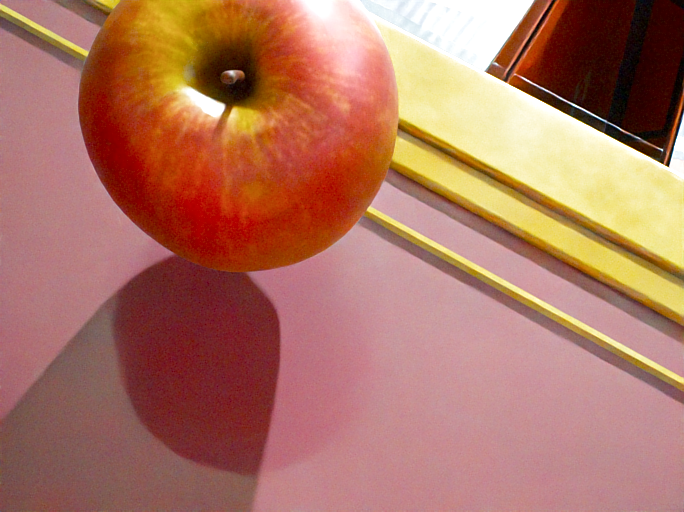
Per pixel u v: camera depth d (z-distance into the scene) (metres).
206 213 0.349
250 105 0.349
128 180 0.353
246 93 0.354
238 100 0.352
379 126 0.357
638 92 0.905
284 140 0.346
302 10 0.351
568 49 0.702
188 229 0.353
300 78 0.347
